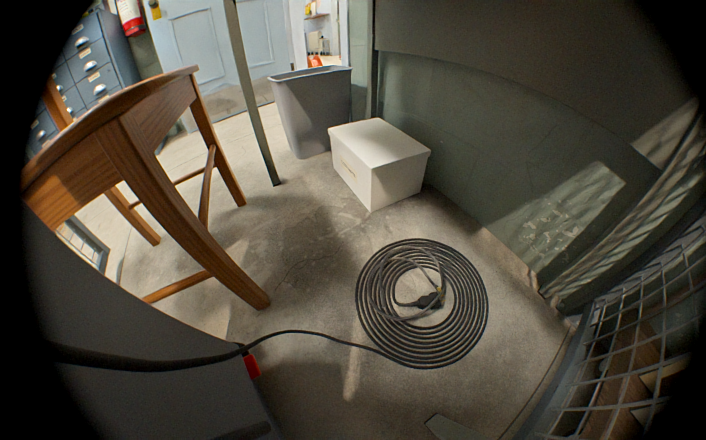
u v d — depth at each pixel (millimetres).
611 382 149
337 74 615
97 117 70
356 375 323
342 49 707
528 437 152
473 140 477
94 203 648
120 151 102
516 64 267
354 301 425
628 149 180
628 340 175
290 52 1243
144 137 127
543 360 306
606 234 240
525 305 401
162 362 65
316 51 4702
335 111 721
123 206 352
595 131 224
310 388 301
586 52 156
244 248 506
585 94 193
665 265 128
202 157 863
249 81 418
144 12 474
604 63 141
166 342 110
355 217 587
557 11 152
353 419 266
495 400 271
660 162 122
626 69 116
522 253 477
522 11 196
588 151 250
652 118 112
